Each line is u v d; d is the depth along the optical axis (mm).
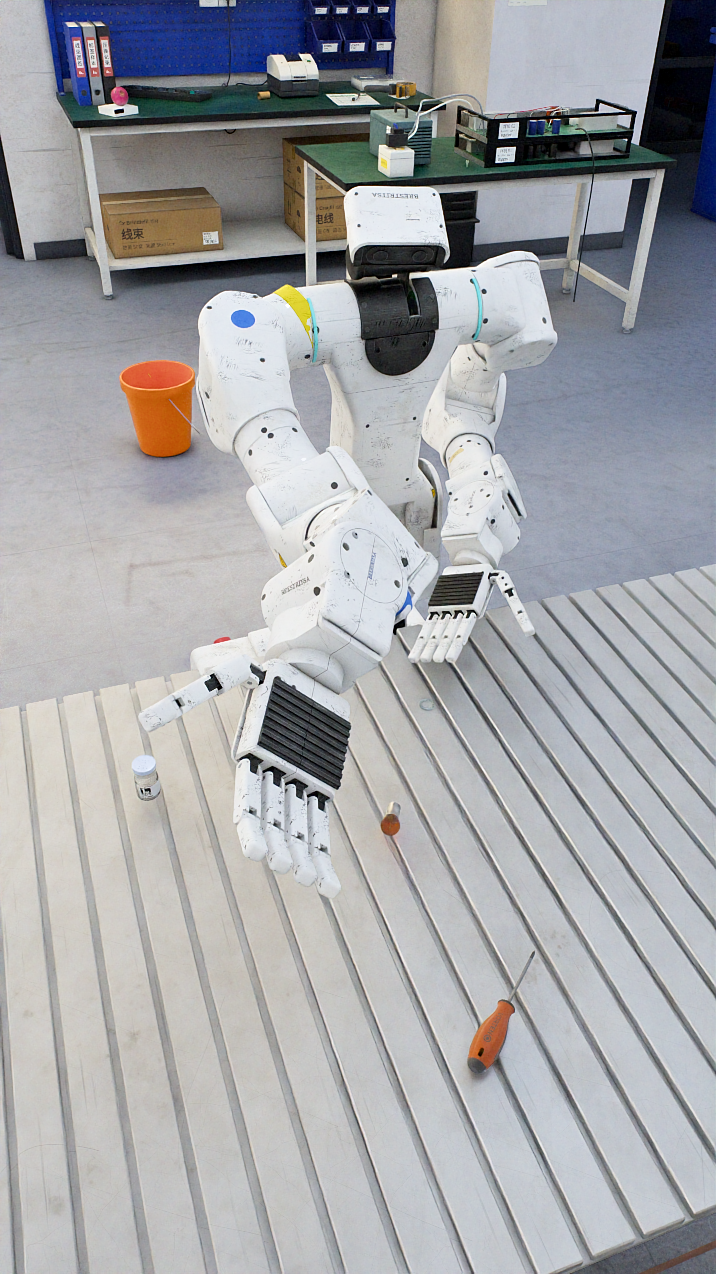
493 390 1639
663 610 1457
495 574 1340
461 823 1121
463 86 5009
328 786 674
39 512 3147
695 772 1191
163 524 3102
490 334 1345
